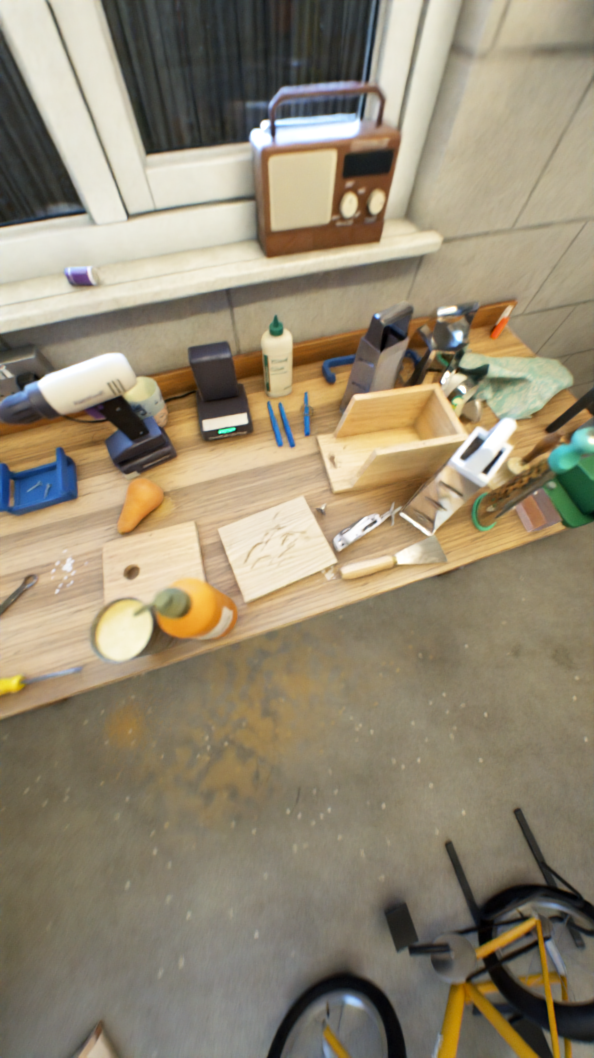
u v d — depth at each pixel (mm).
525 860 1043
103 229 499
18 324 496
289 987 925
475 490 440
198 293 541
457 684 1273
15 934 972
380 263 625
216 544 585
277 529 581
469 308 535
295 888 1019
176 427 702
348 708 1240
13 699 477
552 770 1149
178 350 663
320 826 1086
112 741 1194
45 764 1162
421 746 1185
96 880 1027
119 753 1177
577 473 582
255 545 567
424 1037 882
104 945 963
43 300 500
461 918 986
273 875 1033
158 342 634
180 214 512
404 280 674
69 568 565
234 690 1268
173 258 550
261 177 452
